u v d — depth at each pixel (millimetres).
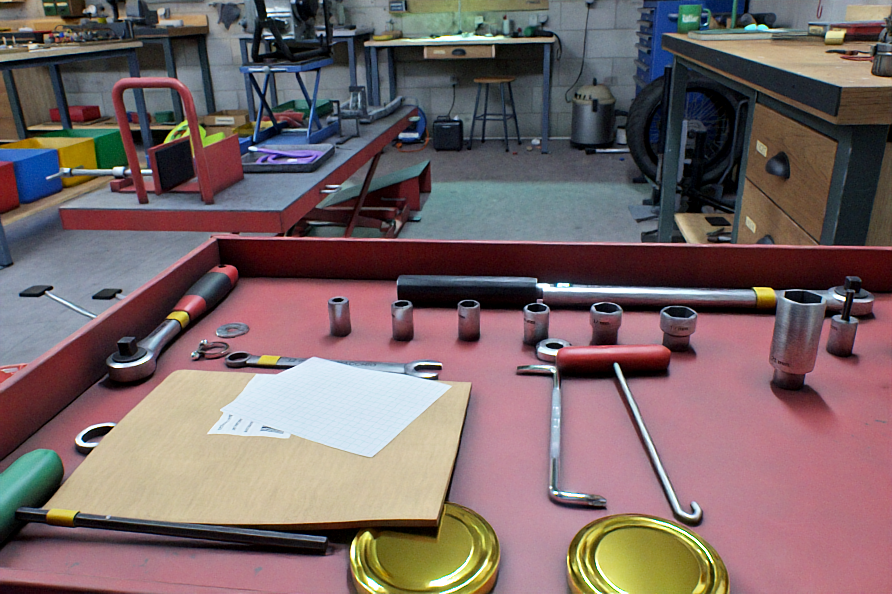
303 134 2727
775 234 1403
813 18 2909
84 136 4160
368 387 469
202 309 599
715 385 477
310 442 411
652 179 3769
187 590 268
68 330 2446
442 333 564
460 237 3298
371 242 664
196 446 411
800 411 445
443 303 617
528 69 5422
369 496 359
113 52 3792
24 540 355
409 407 443
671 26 3931
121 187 1951
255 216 1749
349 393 463
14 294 2778
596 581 306
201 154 1738
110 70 5880
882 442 412
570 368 490
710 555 318
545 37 4755
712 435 423
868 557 328
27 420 438
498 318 588
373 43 4880
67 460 418
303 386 473
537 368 495
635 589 301
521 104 5528
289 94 5750
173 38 5641
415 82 5576
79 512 356
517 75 5450
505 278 606
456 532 336
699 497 371
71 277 2941
